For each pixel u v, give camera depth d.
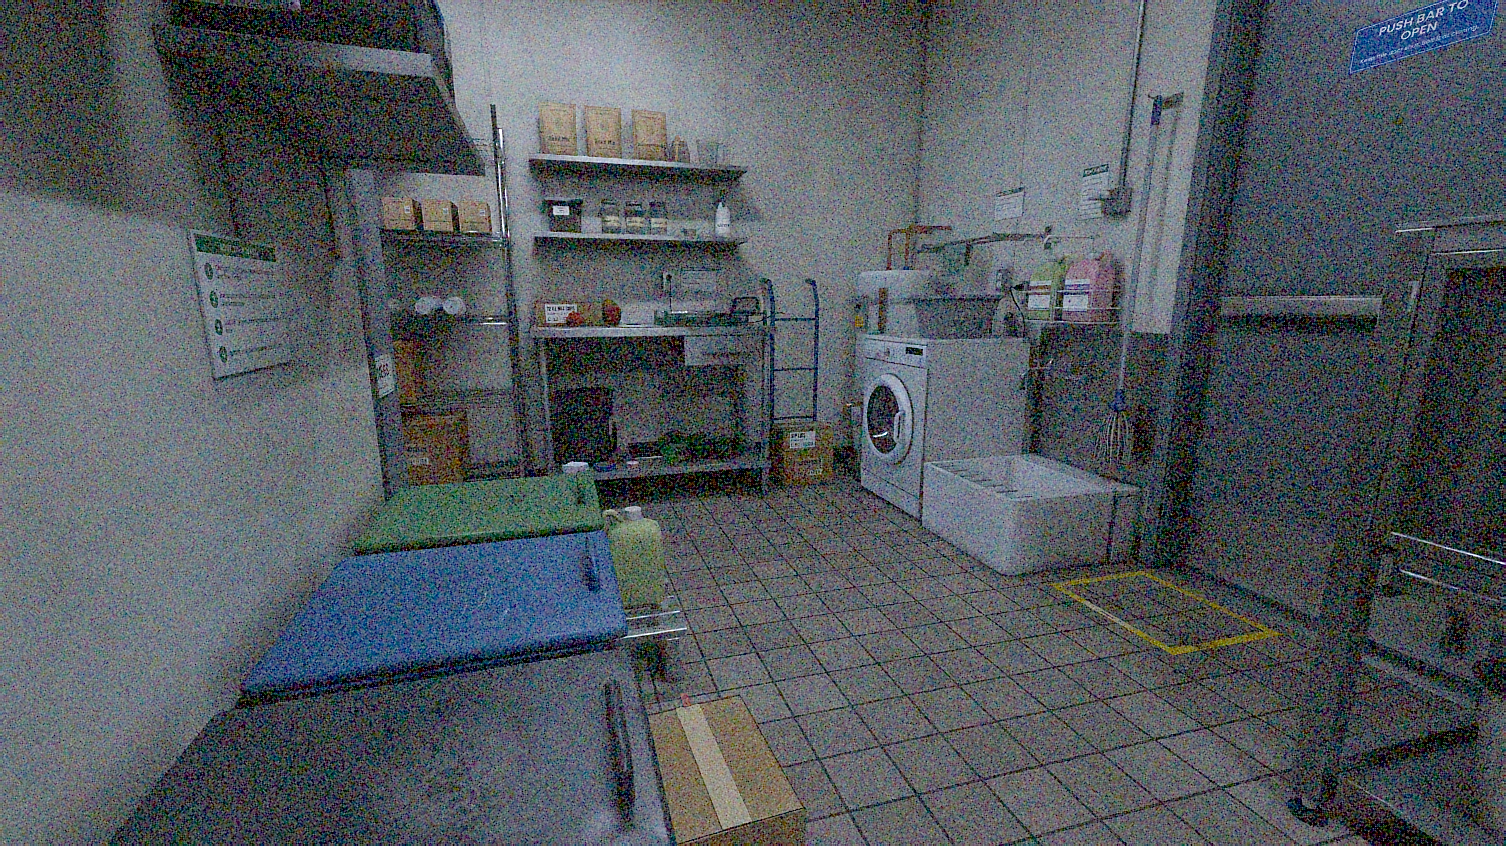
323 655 0.733
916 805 1.351
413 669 0.731
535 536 1.149
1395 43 1.828
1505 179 1.641
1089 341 2.764
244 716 0.629
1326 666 1.263
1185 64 2.301
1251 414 2.240
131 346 0.591
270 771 0.556
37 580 0.474
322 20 0.725
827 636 2.019
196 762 0.568
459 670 0.758
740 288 3.763
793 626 2.081
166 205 0.660
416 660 0.729
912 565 2.555
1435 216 1.765
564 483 1.408
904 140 3.874
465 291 3.355
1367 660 1.898
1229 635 2.035
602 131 3.253
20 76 0.492
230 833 0.493
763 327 3.231
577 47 3.287
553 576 0.936
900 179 3.915
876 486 3.425
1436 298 1.078
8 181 0.473
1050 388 2.995
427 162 1.167
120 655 0.553
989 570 2.509
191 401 0.679
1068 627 2.078
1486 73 1.665
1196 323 2.344
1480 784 1.175
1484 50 1.667
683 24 3.407
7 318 0.463
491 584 0.911
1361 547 1.196
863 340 3.708
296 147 1.014
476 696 0.655
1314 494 2.073
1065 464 2.914
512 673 0.694
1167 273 2.405
